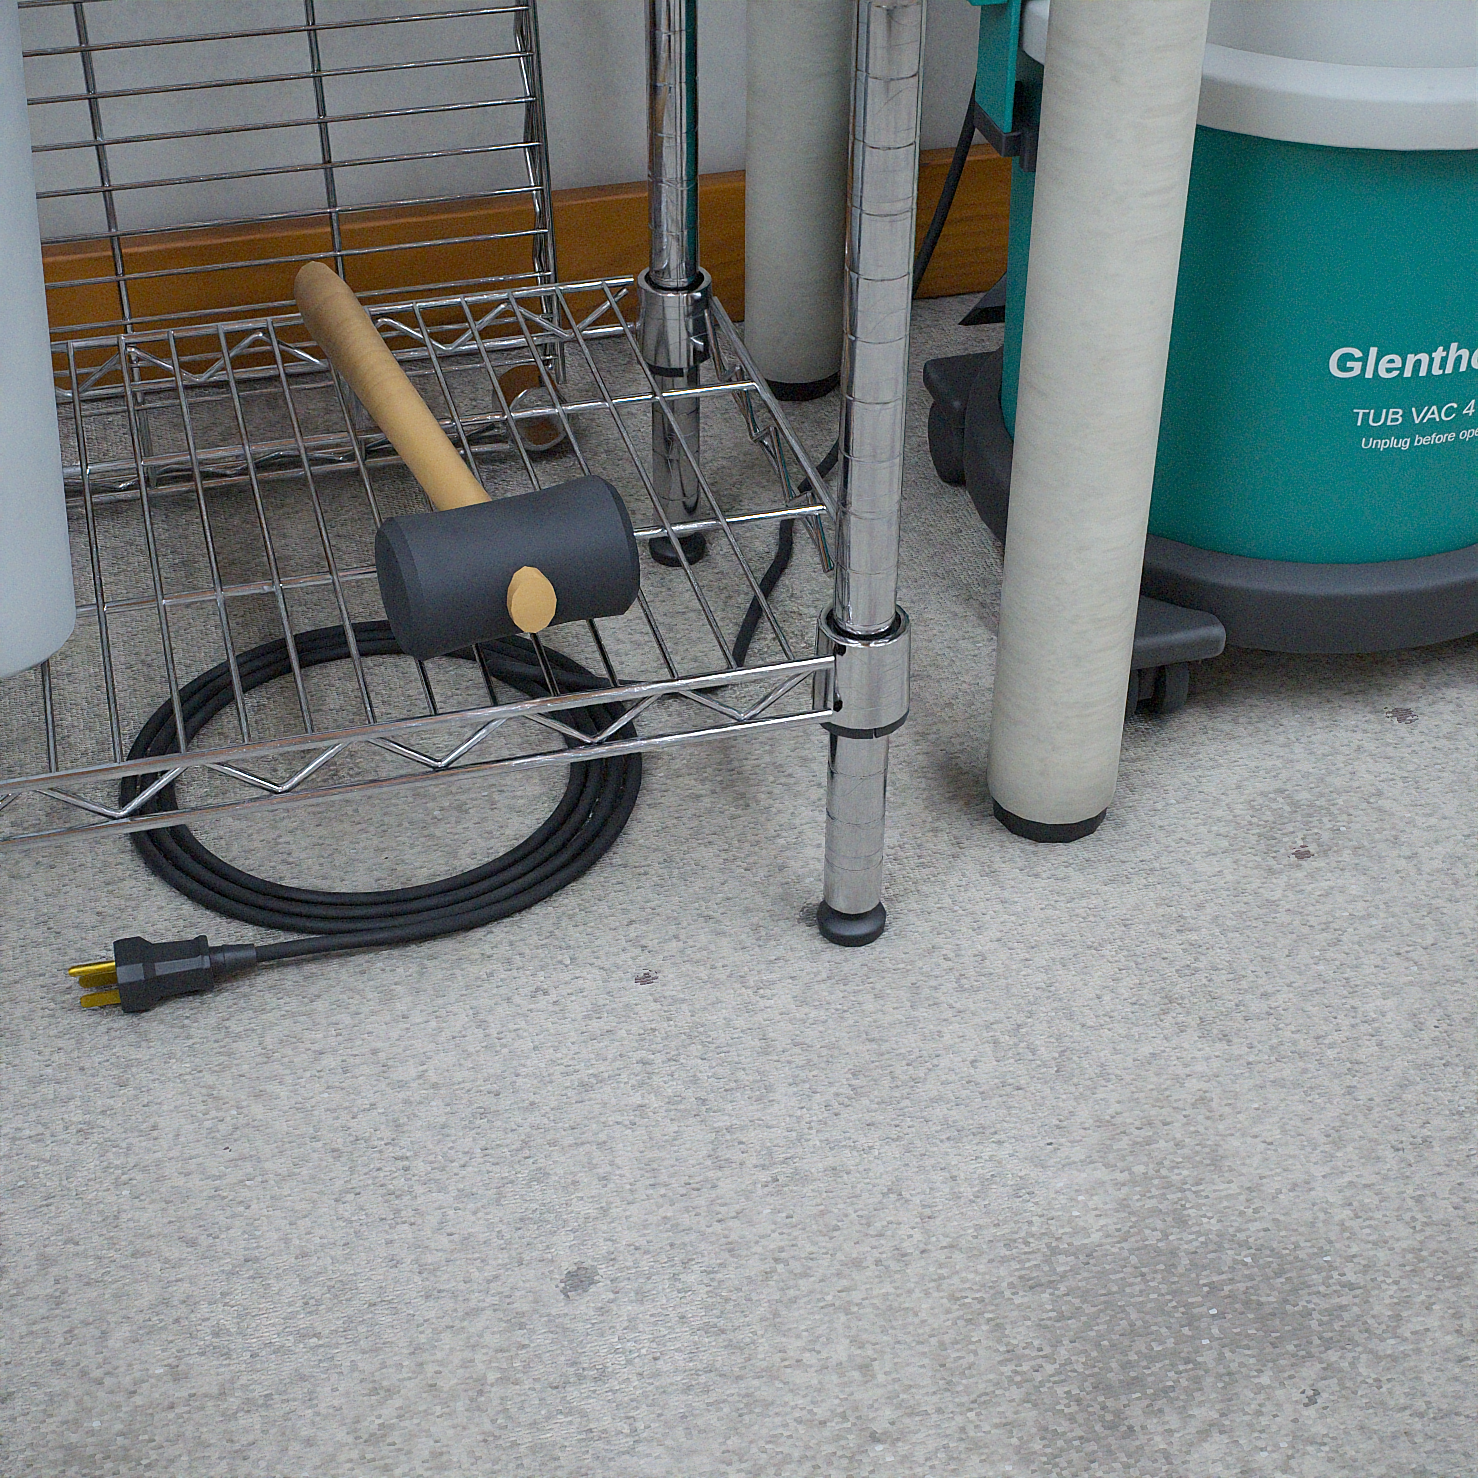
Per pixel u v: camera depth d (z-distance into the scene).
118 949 1.053
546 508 0.977
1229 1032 1.053
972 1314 0.930
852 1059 1.039
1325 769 1.199
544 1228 0.963
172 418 1.467
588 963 1.086
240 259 1.453
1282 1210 0.972
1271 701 1.244
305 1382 0.904
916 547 1.357
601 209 1.495
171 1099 1.018
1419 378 1.114
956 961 1.088
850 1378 0.906
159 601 1.023
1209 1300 0.936
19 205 0.866
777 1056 1.040
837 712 1.015
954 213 1.560
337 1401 0.897
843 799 1.050
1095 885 1.129
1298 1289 0.941
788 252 1.424
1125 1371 0.909
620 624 1.296
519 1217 0.968
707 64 1.478
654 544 1.342
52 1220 0.966
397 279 1.486
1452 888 1.129
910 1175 0.986
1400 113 1.018
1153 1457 0.879
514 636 1.274
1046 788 1.130
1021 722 1.117
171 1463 0.875
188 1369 0.908
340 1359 0.912
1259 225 1.078
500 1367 0.910
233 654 0.994
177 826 1.150
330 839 1.153
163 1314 0.929
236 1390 0.901
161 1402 0.896
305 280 1.189
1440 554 1.179
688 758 1.204
